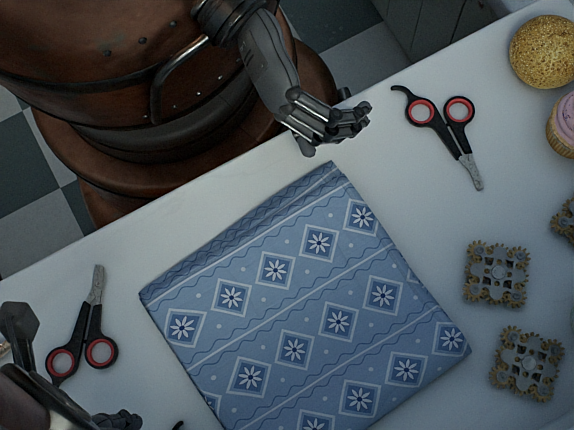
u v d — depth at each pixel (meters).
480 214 0.690
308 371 0.652
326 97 1.304
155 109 0.700
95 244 0.697
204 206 0.702
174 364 0.667
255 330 0.664
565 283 0.672
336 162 0.708
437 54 0.731
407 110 0.711
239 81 0.978
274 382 0.652
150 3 0.588
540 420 0.644
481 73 0.724
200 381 0.657
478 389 0.652
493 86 0.721
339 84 1.588
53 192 1.552
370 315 0.662
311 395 0.639
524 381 0.637
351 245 0.676
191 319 0.665
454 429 0.645
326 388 0.638
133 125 0.800
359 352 0.650
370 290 0.666
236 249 0.679
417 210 0.693
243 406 0.648
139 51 0.635
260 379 0.653
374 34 1.613
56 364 0.671
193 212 0.701
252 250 0.678
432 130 0.712
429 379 0.639
